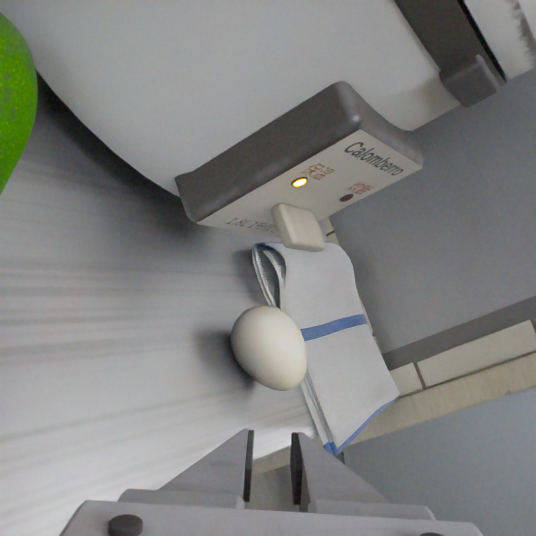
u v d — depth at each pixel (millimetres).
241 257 427
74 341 275
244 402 362
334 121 287
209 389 340
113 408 278
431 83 302
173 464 295
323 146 293
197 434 317
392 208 566
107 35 275
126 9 267
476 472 1848
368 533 118
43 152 308
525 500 1735
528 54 302
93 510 120
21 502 225
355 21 263
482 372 516
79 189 319
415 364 554
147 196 365
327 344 468
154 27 269
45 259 281
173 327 336
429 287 547
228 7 260
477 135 530
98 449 262
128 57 279
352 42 271
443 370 540
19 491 226
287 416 394
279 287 446
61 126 327
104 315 297
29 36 287
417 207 554
